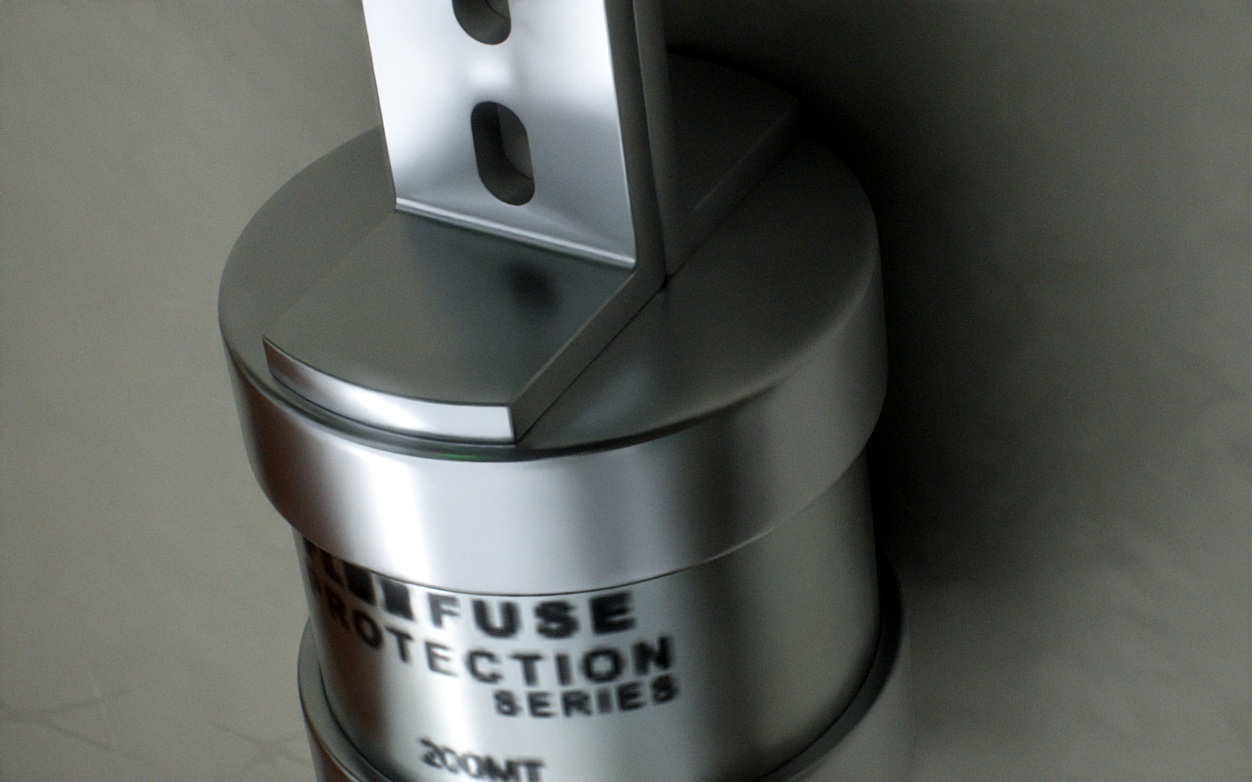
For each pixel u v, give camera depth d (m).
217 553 0.206
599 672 0.153
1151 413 0.163
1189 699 0.172
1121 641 0.172
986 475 0.171
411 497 0.147
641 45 0.146
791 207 0.156
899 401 0.171
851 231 0.154
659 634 0.152
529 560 0.147
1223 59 0.149
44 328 0.202
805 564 0.155
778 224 0.155
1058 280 0.161
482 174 0.152
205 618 0.210
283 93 0.181
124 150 0.190
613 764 0.156
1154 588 0.169
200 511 0.205
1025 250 0.161
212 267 0.191
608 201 0.149
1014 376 0.166
